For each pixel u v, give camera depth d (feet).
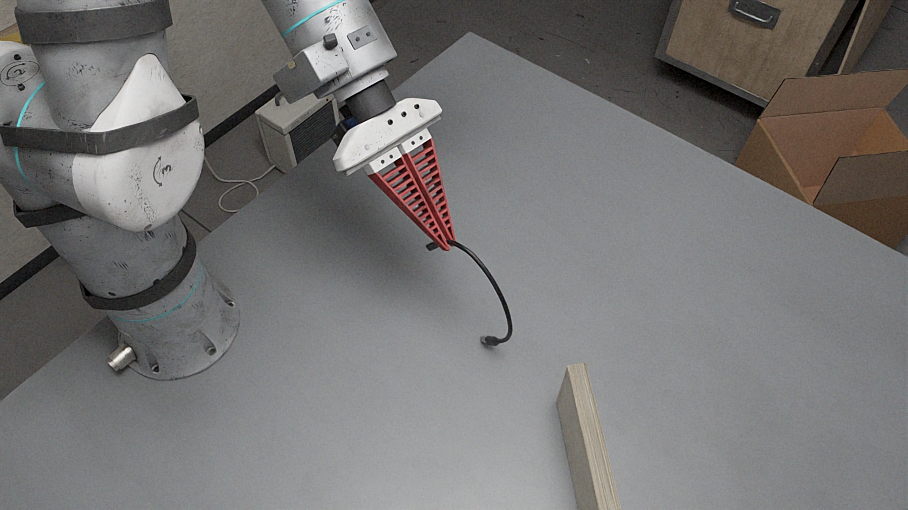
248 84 7.239
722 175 3.446
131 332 2.503
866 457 2.577
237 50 6.851
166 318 2.464
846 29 6.990
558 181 3.395
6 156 1.718
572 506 2.454
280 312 2.913
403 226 3.205
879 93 5.922
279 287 2.988
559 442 2.597
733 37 6.721
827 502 2.473
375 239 3.156
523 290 3.006
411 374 2.754
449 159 3.468
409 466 2.530
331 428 2.611
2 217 5.626
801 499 2.479
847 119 6.199
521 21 8.639
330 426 2.616
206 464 2.514
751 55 6.726
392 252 3.114
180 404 2.653
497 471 2.526
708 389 2.739
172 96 1.726
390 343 2.836
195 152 1.888
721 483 2.512
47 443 2.542
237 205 6.737
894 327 2.929
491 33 8.475
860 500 2.478
